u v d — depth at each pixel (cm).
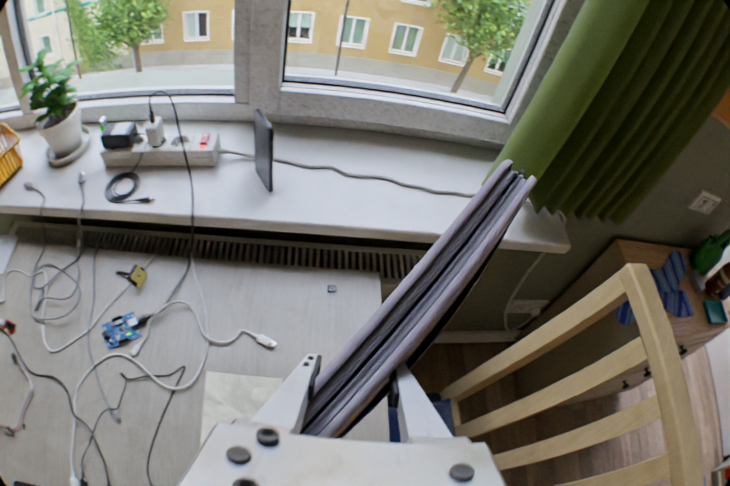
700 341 93.6
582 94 50.1
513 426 131.5
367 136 82.9
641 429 133.7
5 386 42.6
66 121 58.2
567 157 63.8
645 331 42.0
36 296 55.1
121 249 78.4
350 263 94.0
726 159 69.5
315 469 7.6
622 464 122.7
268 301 66.1
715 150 67.6
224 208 64.9
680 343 88.7
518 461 59.0
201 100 74.6
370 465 8.0
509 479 118.0
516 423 132.4
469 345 150.5
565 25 58.4
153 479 43.6
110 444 44.7
